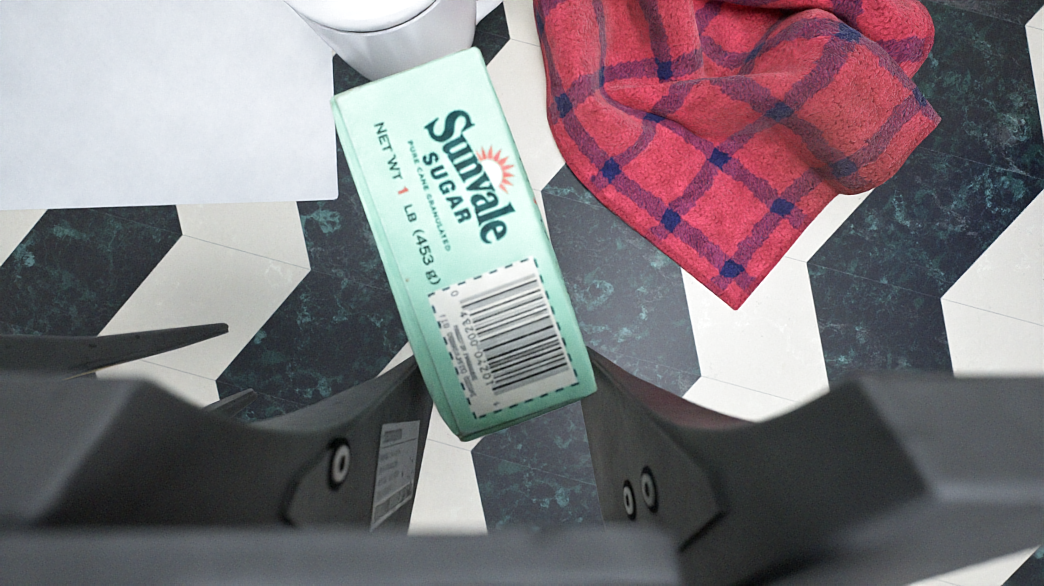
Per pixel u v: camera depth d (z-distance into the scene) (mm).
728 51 269
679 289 280
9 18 283
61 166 285
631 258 280
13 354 87
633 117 269
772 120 240
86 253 288
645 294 281
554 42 245
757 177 272
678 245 275
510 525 288
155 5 280
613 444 107
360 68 222
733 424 70
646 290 281
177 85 282
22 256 289
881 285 277
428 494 288
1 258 289
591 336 282
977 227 275
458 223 106
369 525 86
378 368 286
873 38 229
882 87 219
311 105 281
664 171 273
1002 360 277
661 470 77
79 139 284
